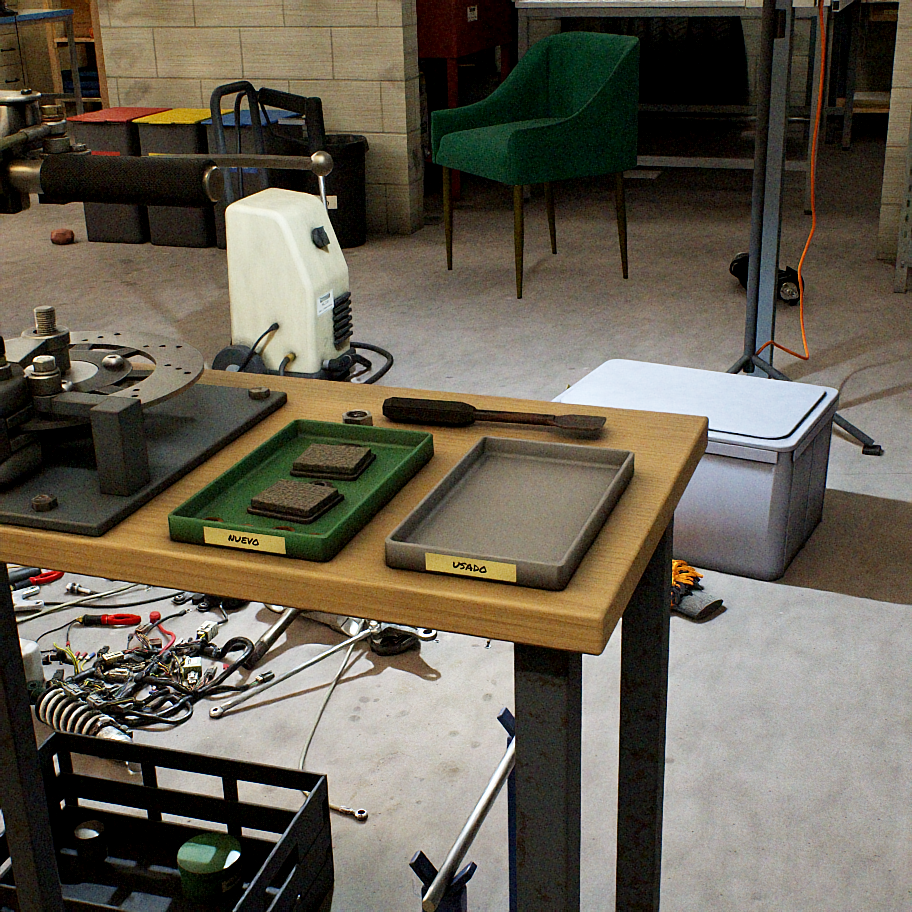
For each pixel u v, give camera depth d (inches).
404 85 204.77
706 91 288.65
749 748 80.25
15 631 47.61
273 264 136.52
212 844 69.51
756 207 119.83
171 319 171.29
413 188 212.40
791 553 101.96
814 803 75.16
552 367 148.86
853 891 68.36
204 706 86.22
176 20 213.95
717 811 74.73
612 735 81.91
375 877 70.36
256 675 89.60
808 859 70.75
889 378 142.28
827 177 248.95
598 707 84.85
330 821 68.76
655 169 261.59
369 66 205.61
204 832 71.36
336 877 70.45
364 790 77.42
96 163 34.02
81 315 174.23
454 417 35.84
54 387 31.86
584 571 27.94
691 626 94.13
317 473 32.58
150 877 70.37
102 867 71.23
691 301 172.46
